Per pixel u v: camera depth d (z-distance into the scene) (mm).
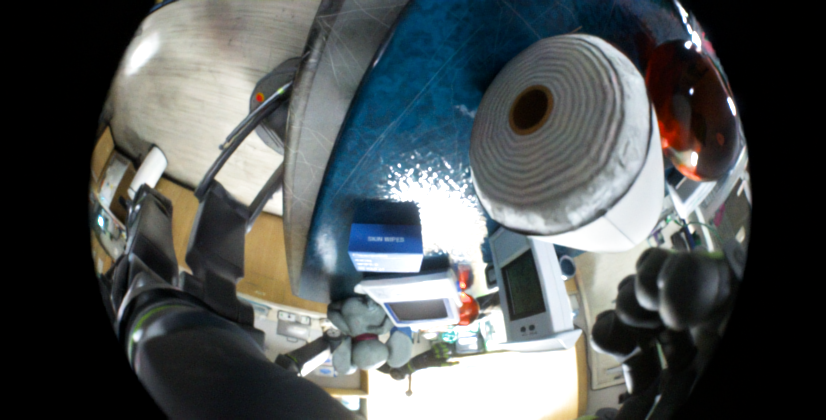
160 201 102
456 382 1997
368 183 147
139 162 686
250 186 1453
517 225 60
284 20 557
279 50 678
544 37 65
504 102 72
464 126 111
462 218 191
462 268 314
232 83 727
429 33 70
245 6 400
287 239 274
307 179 180
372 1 72
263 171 1334
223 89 731
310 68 97
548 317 120
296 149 149
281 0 463
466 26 66
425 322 351
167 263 59
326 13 71
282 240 1719
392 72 84
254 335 344
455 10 60
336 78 108
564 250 301
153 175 750
